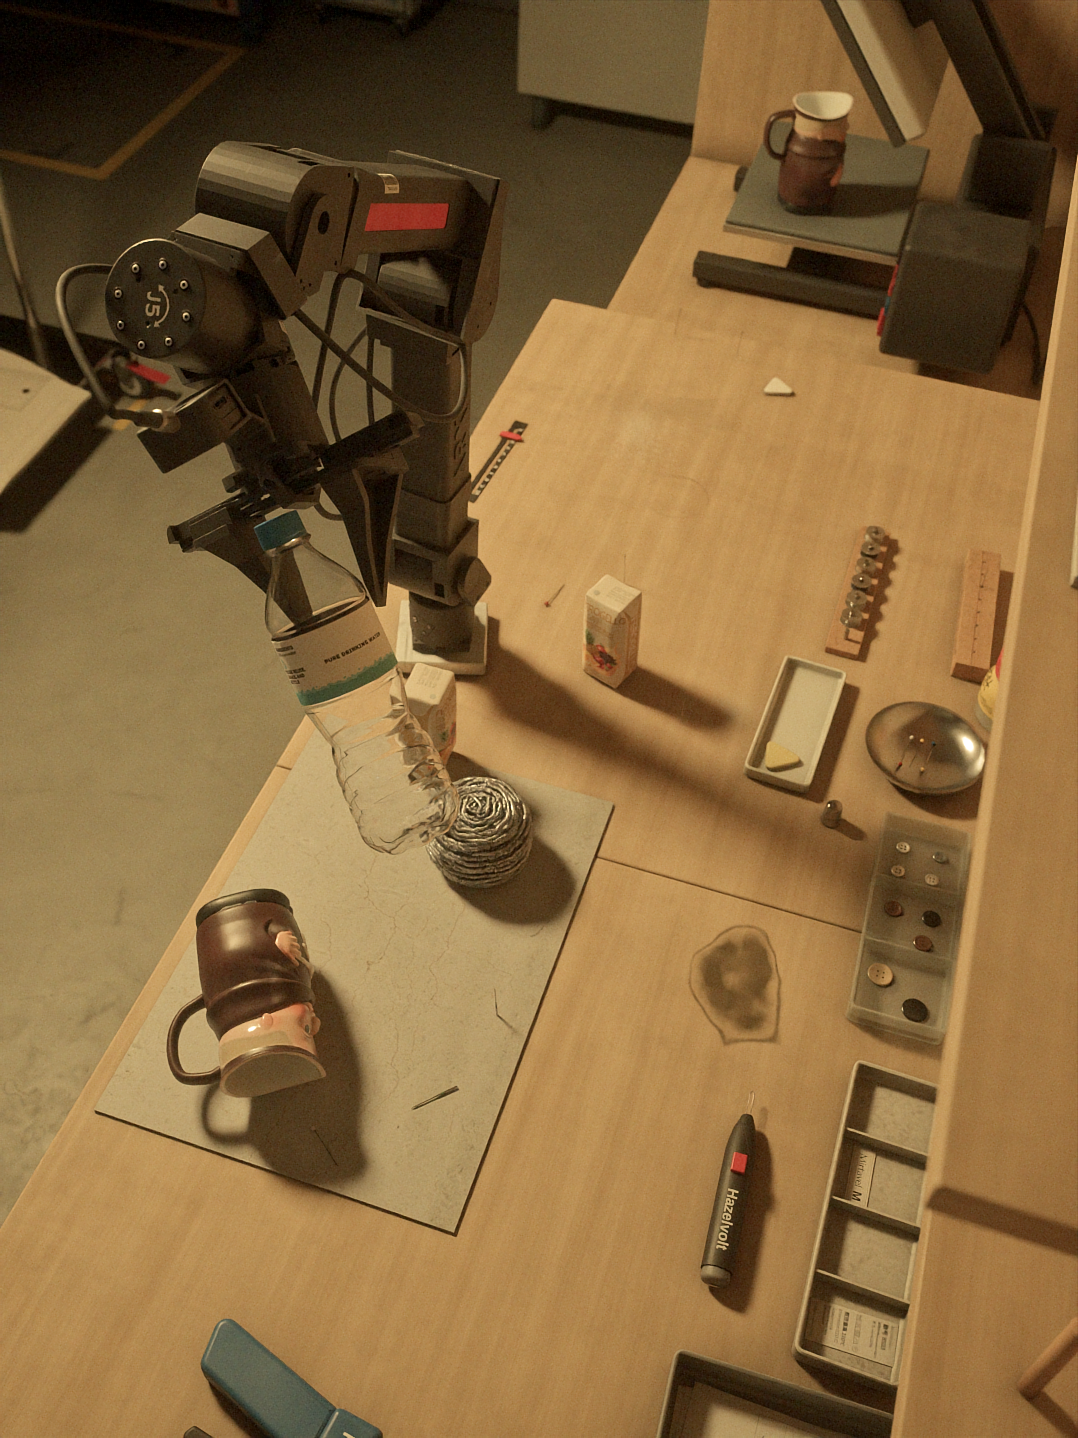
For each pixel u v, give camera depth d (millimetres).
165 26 4085
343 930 1127
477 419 2900
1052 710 512
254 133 3678
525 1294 945
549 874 1171
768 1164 1012
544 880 1166
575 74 3585
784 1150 1020
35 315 2829
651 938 1136
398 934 1126
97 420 2850
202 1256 954
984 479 1546
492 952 1118
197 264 740
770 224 1832
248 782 2245
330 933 1125
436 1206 980
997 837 472
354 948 1116
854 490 1525
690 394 1631
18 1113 1861
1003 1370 608
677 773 1251
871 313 1880
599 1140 1020
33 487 2705
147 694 2362
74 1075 1900
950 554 1461
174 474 2746
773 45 2038
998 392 1793
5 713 2322
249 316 789
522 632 1362
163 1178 989
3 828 2168
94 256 3256
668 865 1184
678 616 1385
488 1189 992
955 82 1996
